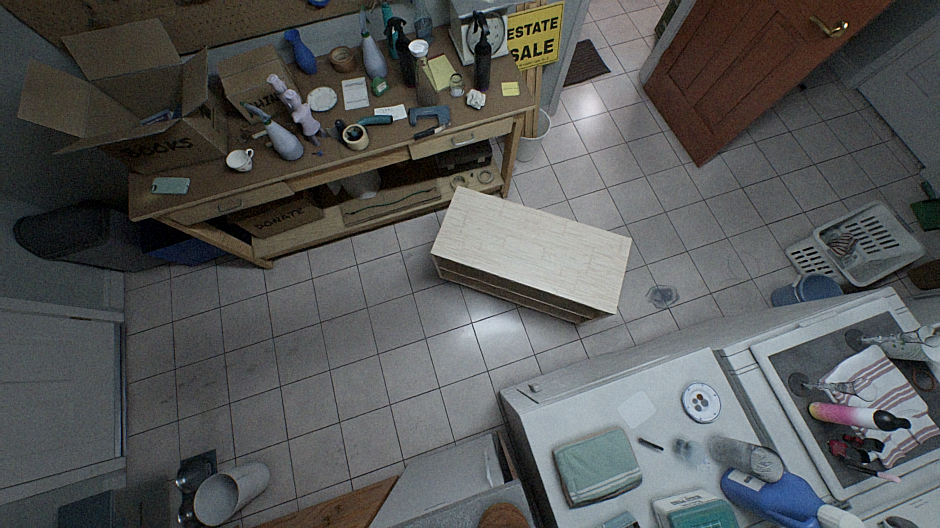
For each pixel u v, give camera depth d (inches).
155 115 52.05
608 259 59.87
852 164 88.91
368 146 52.51
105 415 69.20
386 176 79.54
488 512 34.46
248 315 78.78
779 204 85.62
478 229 62.00
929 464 36.30
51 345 64.02
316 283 80.93
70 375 65.66
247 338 77.15
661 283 79.74
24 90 39.89
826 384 37.79
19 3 39.85
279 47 55.15
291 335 77.22
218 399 73.20
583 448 35.47
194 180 51.09
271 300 79.81
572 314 74.82
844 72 96.33
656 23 105.38
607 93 97.18
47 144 57.56
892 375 37.69
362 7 47.93
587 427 37.96
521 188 88.05
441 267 69.59
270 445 70.31
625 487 34.81
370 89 55.97
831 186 87.01
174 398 73.38
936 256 80.82
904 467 35.44
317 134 52.93
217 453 69.95
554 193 87.47
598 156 90.72
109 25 44.62
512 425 59.66
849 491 34.86
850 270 78.82
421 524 35.51
